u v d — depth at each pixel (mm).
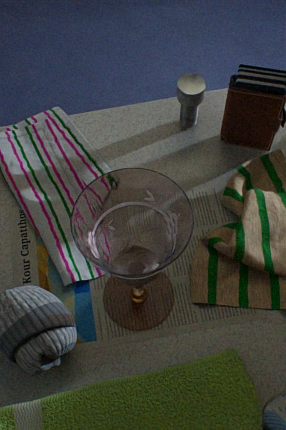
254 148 615
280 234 550
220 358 482
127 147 617
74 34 1934
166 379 475
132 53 1891
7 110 1779
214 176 598
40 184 592
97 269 547
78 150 614
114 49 1900
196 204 582
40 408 463
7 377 500
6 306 470
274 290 535
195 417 463
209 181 596
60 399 466
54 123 631
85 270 543
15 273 547
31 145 616
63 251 541
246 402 464
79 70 1856
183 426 460
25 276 546
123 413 462
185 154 612
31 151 612
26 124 631
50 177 593
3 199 587
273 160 591
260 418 463
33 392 494
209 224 571
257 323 523
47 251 558
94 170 601
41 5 2001
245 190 587
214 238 538
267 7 1991
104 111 641
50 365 477
